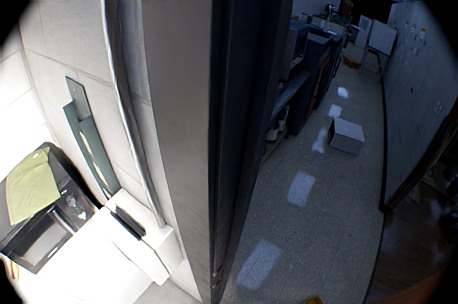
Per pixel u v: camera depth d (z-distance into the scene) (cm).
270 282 153.0
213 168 21.9
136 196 47.0
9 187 59.3
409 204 206.2
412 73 223.2
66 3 20.3
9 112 60.4
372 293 138.5
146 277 125.7
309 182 225.3
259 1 13.5
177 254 52.1
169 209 38.5
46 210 60.6
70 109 38.3
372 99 382.6
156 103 19.6
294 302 140.6
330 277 154.1
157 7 12.8
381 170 244.0
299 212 199.6
